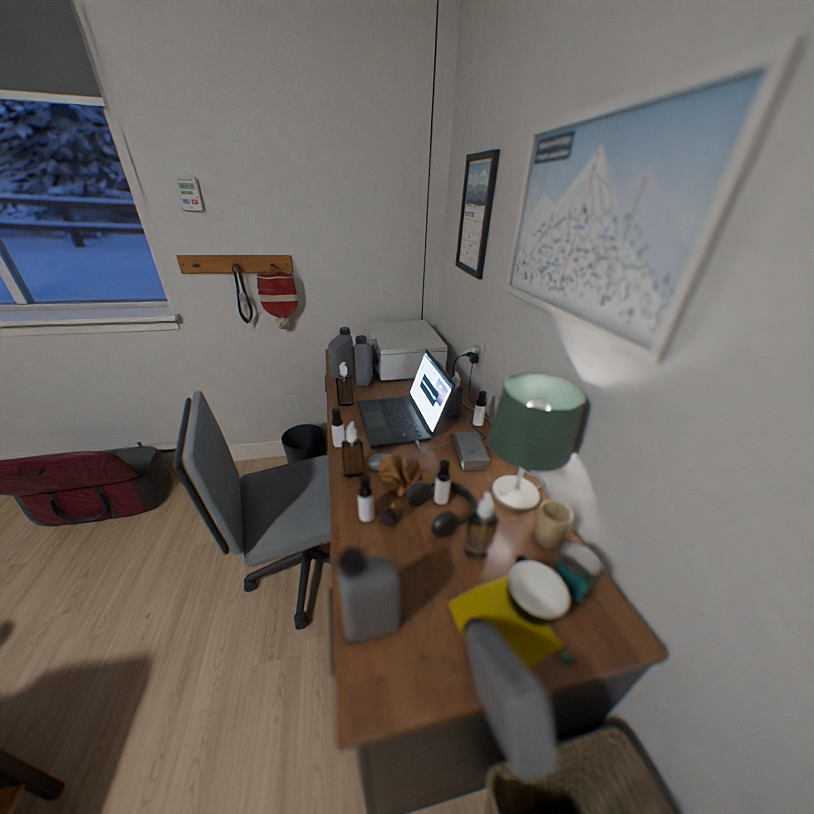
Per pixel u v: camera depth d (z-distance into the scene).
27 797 0.987
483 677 0.553
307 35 1.323
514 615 0.734
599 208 0.758
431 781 0.844
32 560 1.609
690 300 0.592
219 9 1.243
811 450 0.458
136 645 1.323
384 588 0.603
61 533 1.739
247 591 1.503
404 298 1.933
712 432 0.579
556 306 0.923
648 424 0.699
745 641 0.557
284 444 1.958
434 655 0.666
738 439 0.542
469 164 1.391
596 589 0.790
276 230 1.635
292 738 1.111
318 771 1.049
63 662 1.269
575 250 0.842
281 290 1.706
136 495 1.779
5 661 1.266
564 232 0.875
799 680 0.493
